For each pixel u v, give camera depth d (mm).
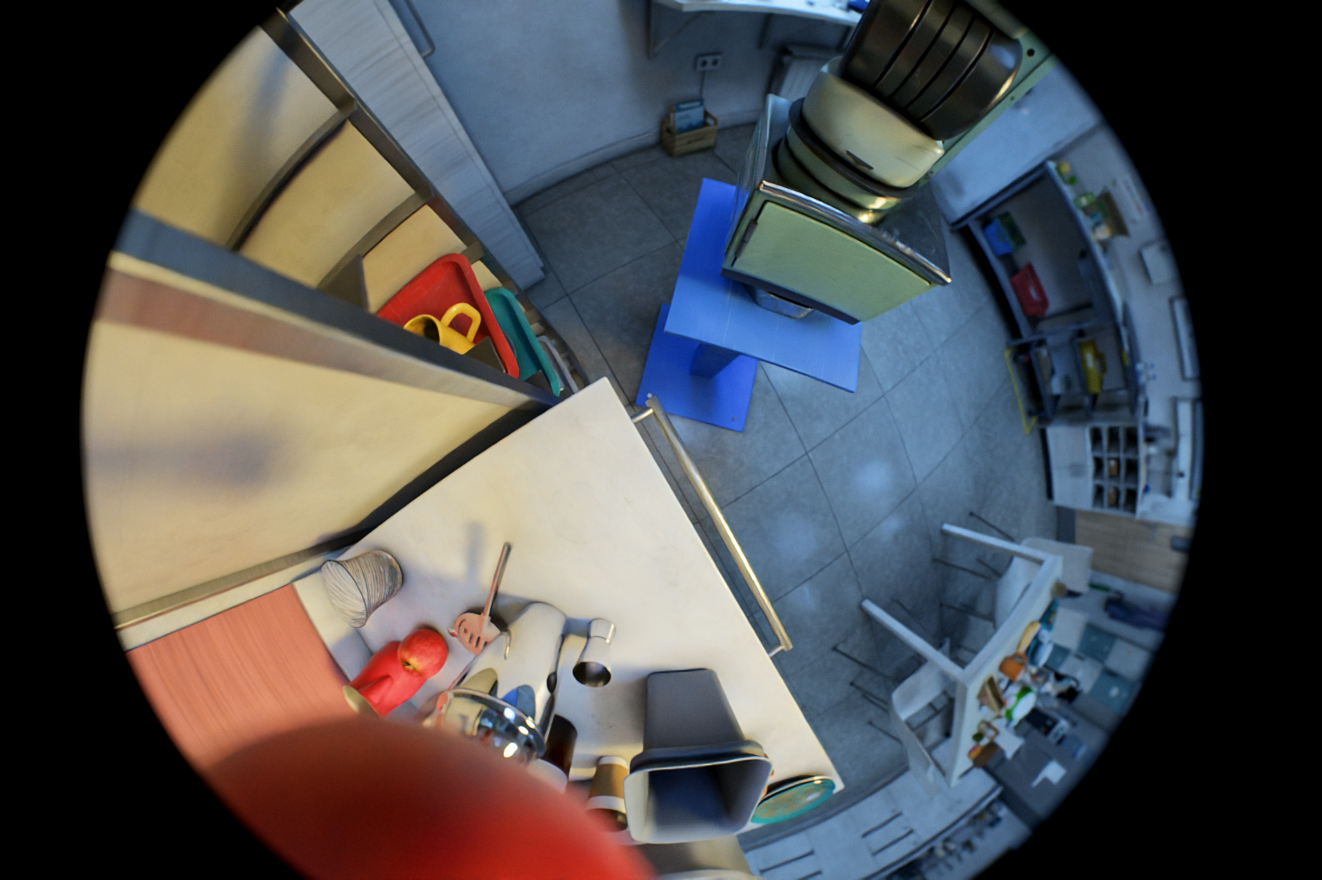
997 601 723
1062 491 975
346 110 85
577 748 275
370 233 226
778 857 873
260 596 165
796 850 874
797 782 253
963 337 1168
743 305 428
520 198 1166
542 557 277
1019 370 1162
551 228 1186
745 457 1174
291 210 128
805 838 959
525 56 490
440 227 299
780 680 275
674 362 1165
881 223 188
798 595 1169
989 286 1167
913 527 1166
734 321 428
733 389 1163
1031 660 416
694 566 276
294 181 108
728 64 743
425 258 330
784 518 1172
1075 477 840
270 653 136
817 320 427
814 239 234
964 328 1168
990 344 1166
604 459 277
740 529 1173
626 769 255
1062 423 927
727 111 1067
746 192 240
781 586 1170
